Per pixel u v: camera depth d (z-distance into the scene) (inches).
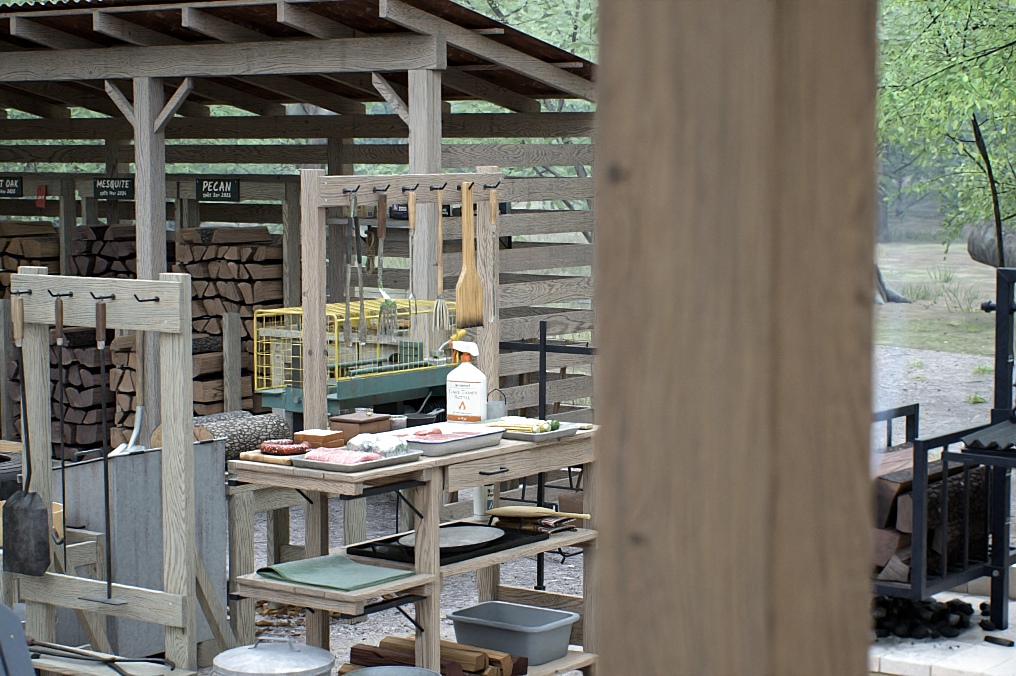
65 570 244.35
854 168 56.62
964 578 190.21
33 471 250.33
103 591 243.69
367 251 428.69
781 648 54.81
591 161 398.18
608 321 56.71
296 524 395.86
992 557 192.80
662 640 56.45
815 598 56.13
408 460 240.56
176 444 236.10
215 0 367.44
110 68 397.67
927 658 182.31
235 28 378.39
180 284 233.11
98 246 456.07
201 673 284.80
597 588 57.57
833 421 56.41
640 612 56.80
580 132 400.80
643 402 56.25
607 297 56.67
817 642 56.34
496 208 274.28
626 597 57.02
